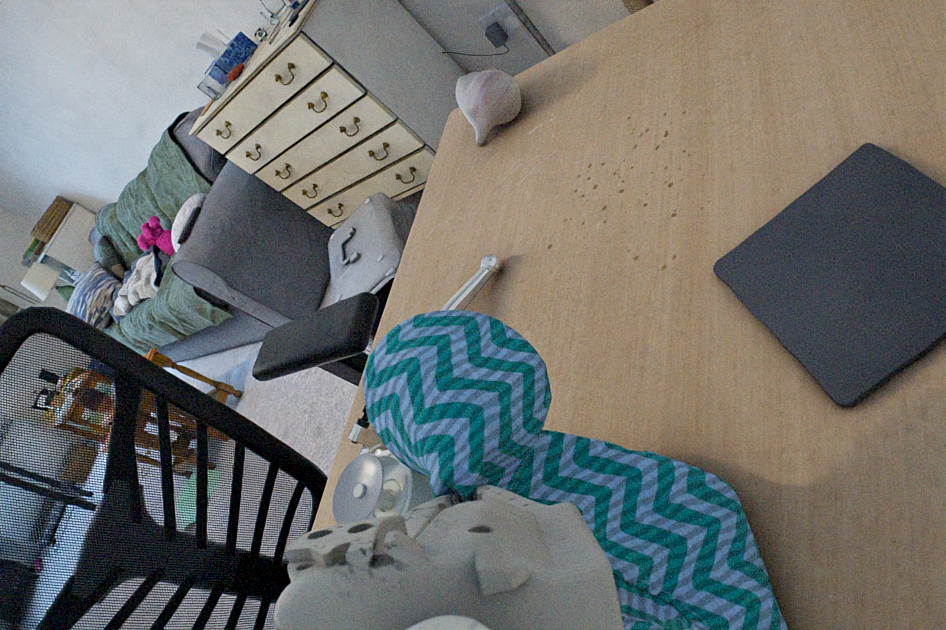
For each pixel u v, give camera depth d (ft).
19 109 8.992
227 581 2.439
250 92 5.501
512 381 0.674
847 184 0.815
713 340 0.870
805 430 0.713
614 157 1.252
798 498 0.678
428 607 0.319
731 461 0.760
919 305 0.666
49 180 11.099
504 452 0.642
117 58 7.465
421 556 0.322
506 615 0.320
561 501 0.691
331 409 6.217
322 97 5.281
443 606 0.319
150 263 8.727
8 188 11.845
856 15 0.974
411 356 0.677
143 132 8.950
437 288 1.474
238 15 6.451
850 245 0.768
